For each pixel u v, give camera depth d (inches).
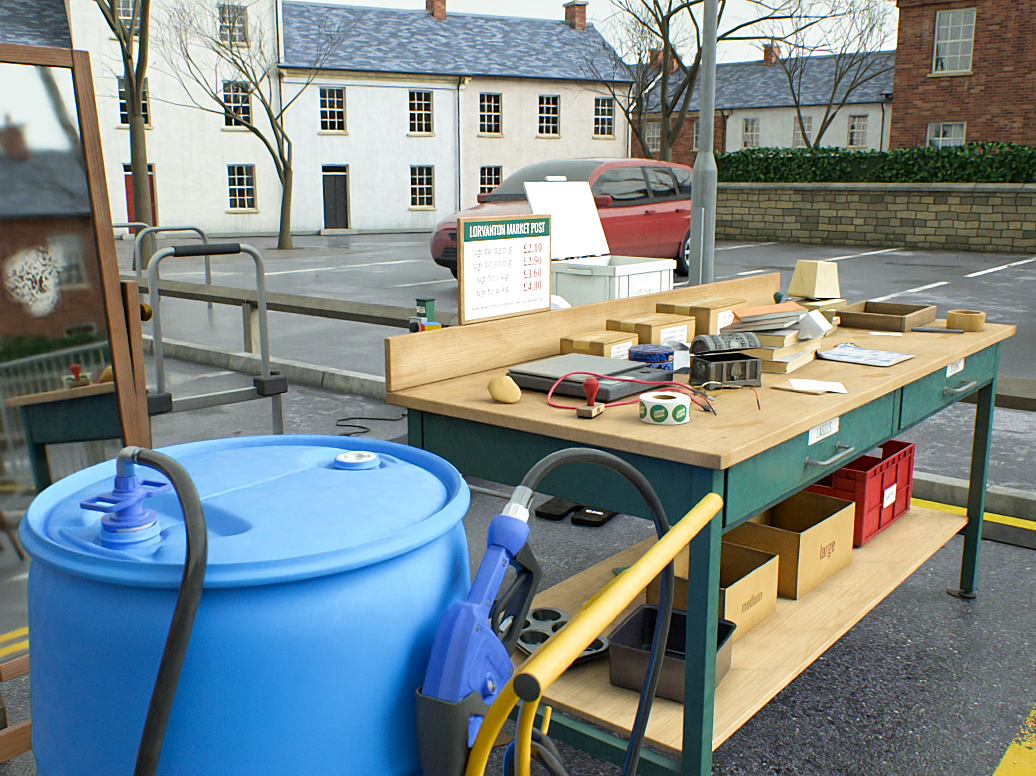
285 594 38.82
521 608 46.23
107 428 83.38
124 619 38.52
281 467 49.48
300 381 247.67
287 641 38.76
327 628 39.39
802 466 75.27
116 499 40.90
